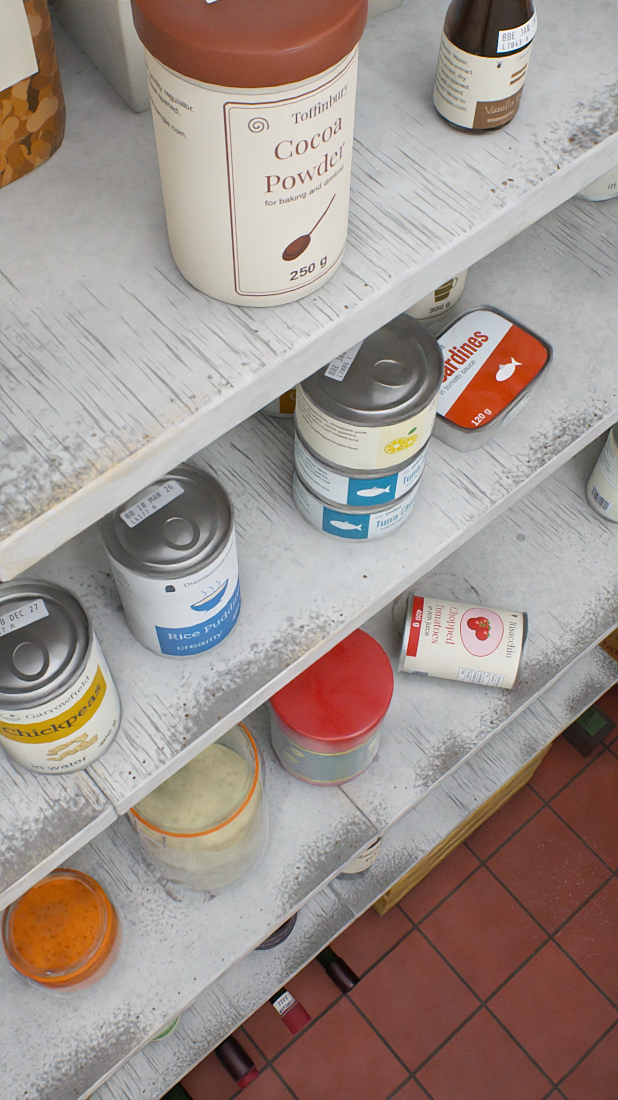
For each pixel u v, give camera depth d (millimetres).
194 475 607
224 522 593
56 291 417
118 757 639
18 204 439
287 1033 1671
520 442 750
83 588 691
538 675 1045
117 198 441
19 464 379
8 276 420
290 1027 1520
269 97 332
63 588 568
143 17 324
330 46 324
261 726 1016
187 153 358
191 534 587
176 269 423
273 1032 1671
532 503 1137
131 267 423
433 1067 1652
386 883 1331
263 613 685
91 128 460
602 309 809
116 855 957
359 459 628
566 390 772
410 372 613
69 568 698
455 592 1086
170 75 335
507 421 751
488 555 1107
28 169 443
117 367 400
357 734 872
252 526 715
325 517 693
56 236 431
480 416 735
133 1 328
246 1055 1410
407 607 998
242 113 336
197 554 583
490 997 1700
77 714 575
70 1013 895
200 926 929
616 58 487
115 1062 878
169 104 347
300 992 1700
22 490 374
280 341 407
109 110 466
